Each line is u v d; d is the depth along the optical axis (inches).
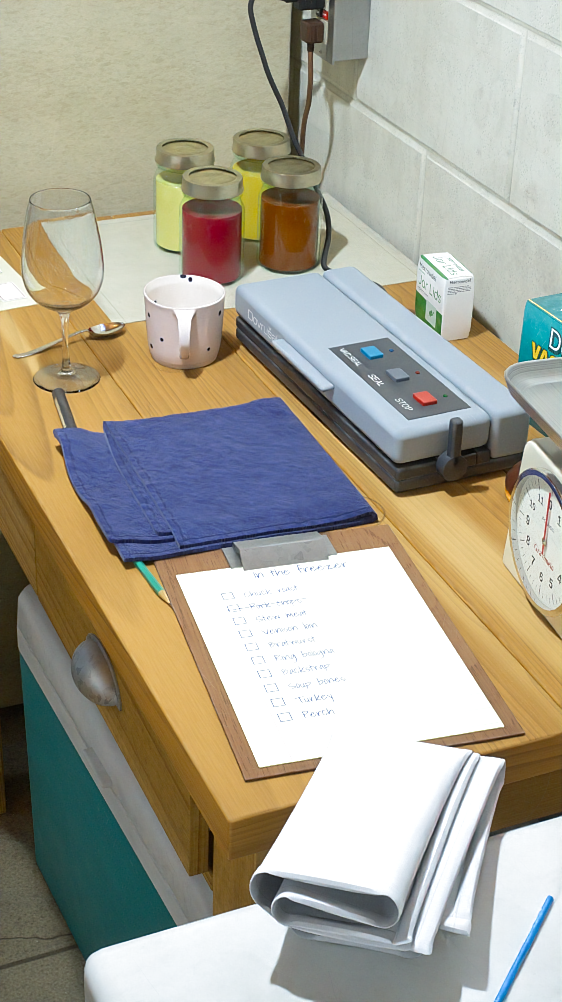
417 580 59.40
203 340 72.61
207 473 64.33
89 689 60.92
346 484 63.94
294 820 45.23
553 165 71.84
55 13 84.96
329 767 48.09
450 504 64.20
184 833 55.98
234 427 67.57
